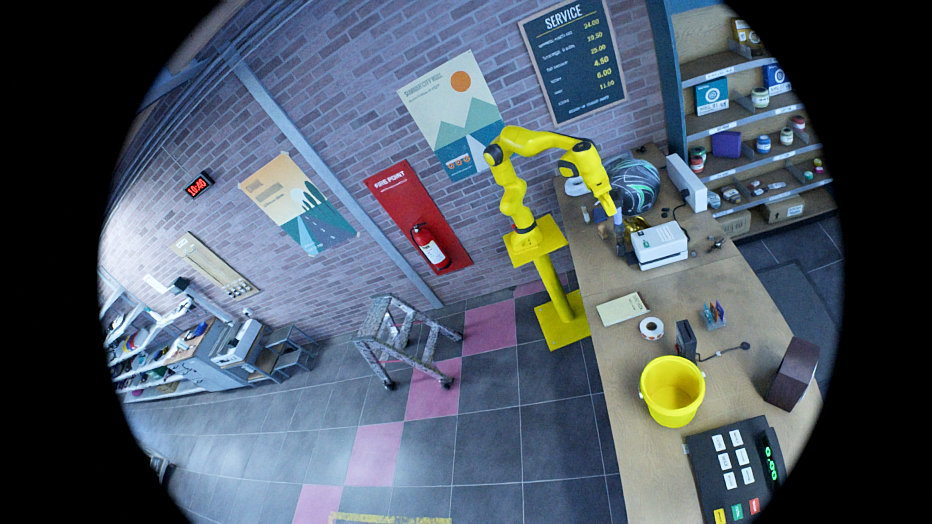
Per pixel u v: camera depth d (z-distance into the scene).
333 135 2.087
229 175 2.319
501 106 1.918
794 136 1.718
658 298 1.293
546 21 1.559
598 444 1.869
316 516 2.344
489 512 1.877
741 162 1.807
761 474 0.712
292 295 3.341
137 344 3.565
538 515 1.752
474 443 2.225
